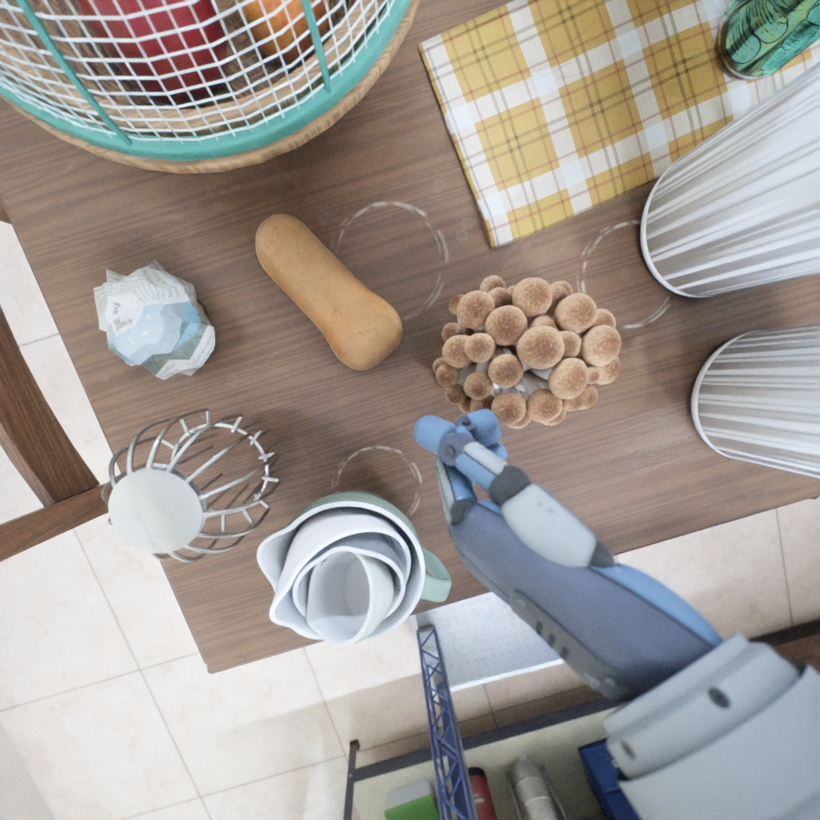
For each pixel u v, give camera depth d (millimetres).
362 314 210
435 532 293
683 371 279
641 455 288
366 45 169
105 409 271
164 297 210
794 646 1083
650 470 290
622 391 280
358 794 1076
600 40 241
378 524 211
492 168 250
